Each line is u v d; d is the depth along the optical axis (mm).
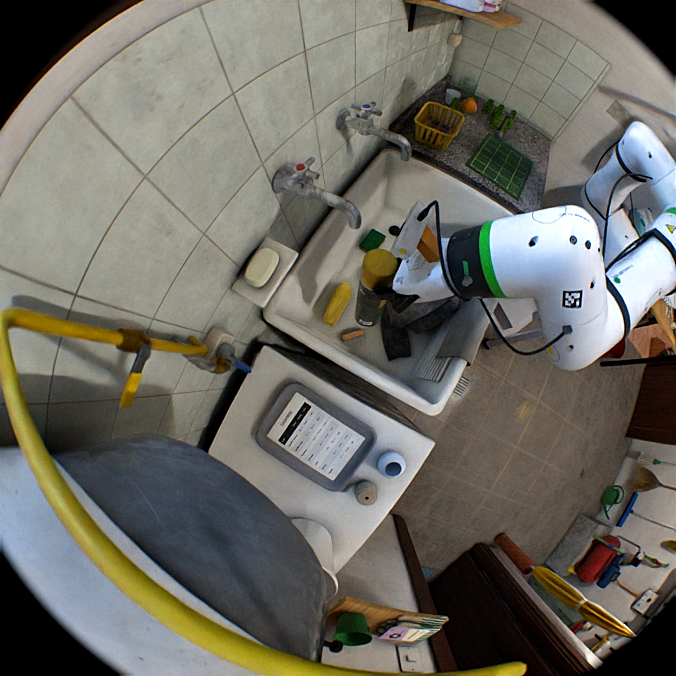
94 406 238
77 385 198
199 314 424
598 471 1359
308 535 507
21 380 101
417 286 367
